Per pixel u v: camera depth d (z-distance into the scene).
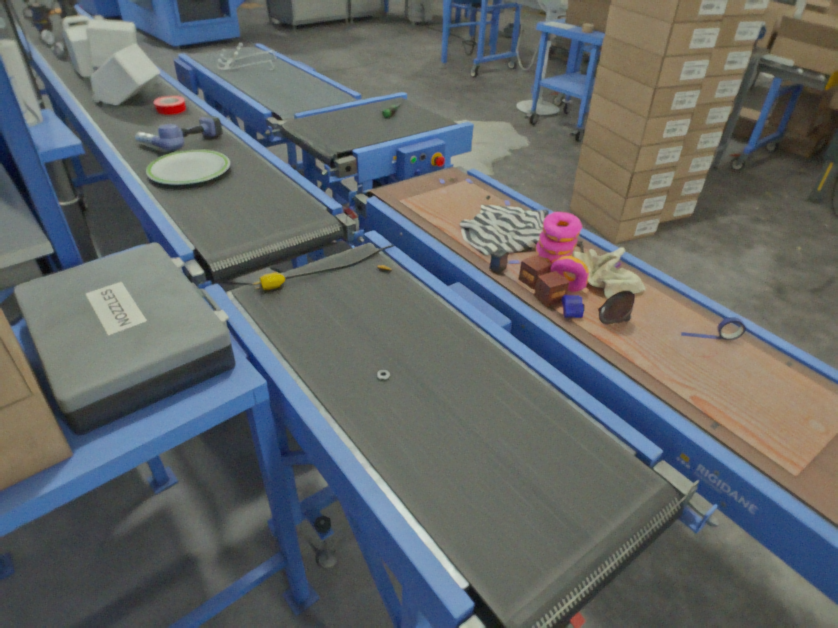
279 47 6.614
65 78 2.666
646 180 3.079
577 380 1.343
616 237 3.258
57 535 1.753
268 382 1.170
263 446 1.162
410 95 5.332
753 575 1.730
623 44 2.850
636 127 2.903
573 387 1.143
